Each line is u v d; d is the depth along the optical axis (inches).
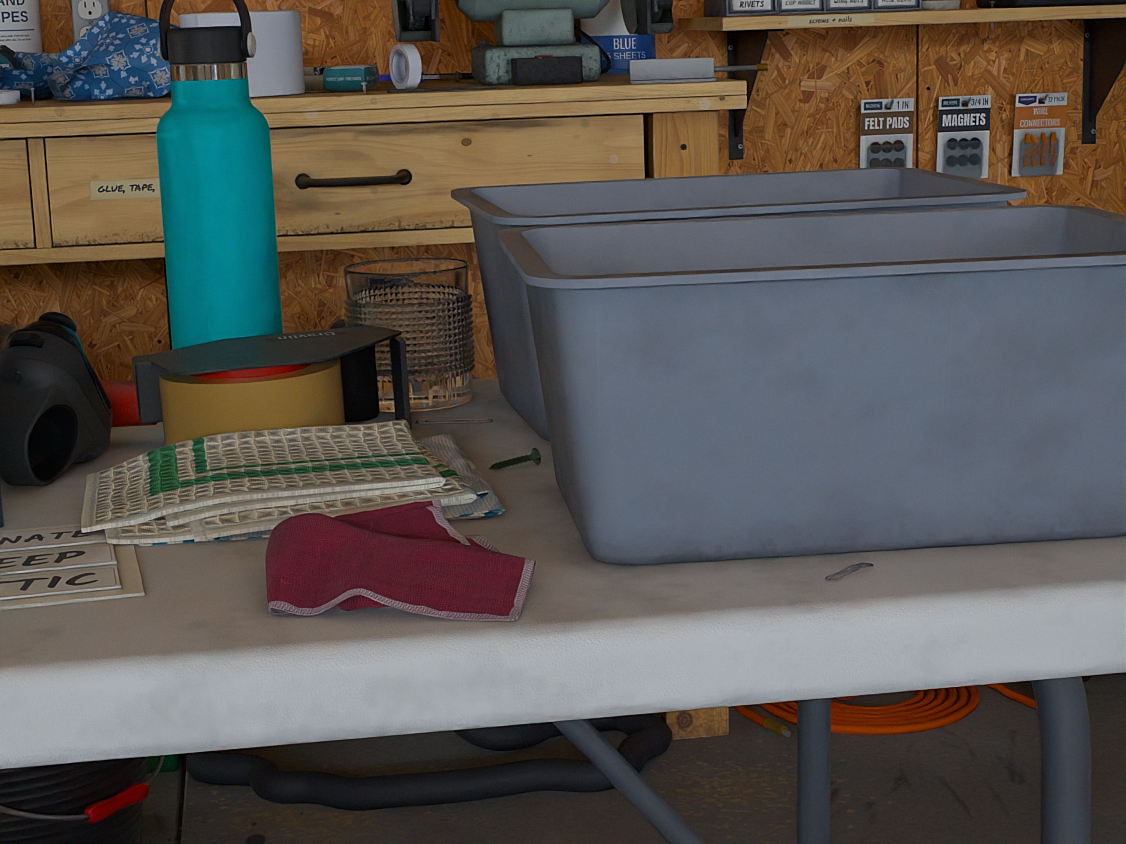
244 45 50.32
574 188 53.60
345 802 100.22
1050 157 129.59
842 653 34.09
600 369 35.39
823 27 114.44
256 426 46.00
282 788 101.24
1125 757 104.72
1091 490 37.17
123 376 123.57
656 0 105.23
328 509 40.20
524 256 37.93
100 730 32.27
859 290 35.46
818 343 35.68
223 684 32.45
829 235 43.40
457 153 101.03
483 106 99.65
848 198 55.08
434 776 100.90
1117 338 36.29
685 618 33.82
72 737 32.21
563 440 38.52
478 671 33.10
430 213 101.40
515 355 48.99
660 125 102.46
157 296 122.96
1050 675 34.93
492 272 50.35
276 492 40.54
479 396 53.61
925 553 37.05
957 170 128.77
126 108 96.90
